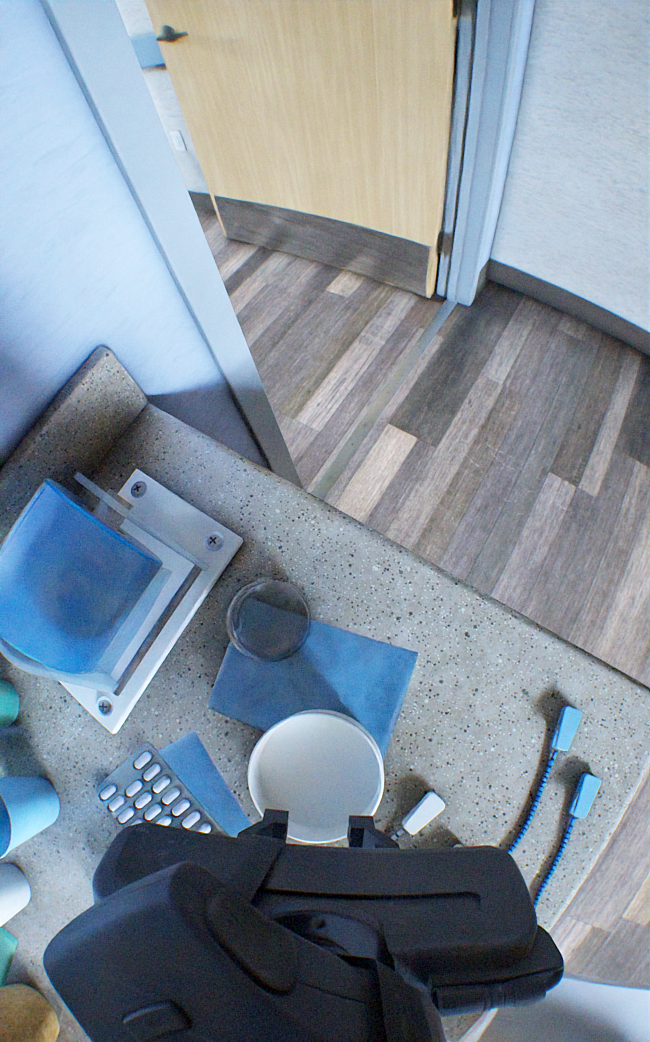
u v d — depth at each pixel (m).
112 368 0.383
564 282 1.432
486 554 1.265
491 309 1.577
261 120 1.189
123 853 0.155
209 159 1.457
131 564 0.282
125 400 0.419
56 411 0.353
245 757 0.325
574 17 0.628
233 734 0.332
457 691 0.326
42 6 0.148
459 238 1.320
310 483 1.401
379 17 0.719
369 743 0.292
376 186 1.257
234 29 0.878
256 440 0.735
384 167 1.173
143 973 0.070
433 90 0.860
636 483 1.280
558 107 0.883
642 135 0.807
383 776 0.283
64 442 0.375
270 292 1.721
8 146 0.201
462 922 0.132
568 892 0.255
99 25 0.179
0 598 0.242
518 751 0.303
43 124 0.210
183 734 0.335
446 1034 0.218
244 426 0.694
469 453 1.379
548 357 1.477
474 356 1.506
